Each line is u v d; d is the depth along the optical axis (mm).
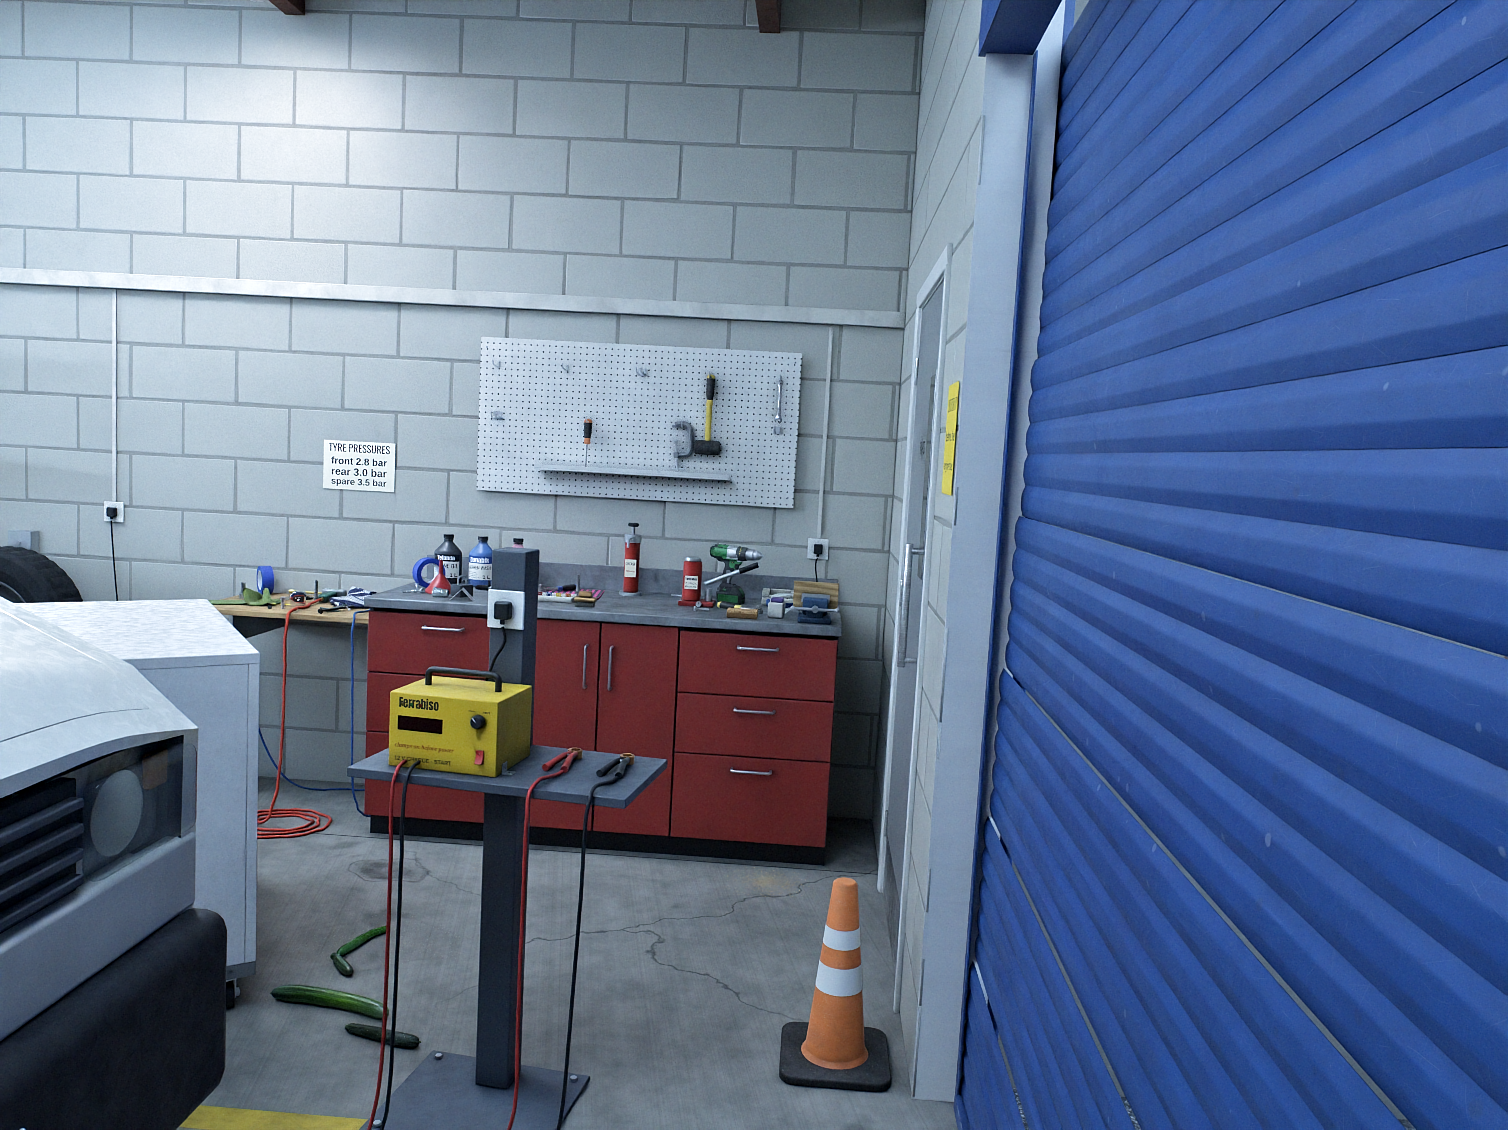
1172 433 1450
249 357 4610
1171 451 1468
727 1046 2824
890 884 3568
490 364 4536
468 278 4534
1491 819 720
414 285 4547
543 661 4025
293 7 4391
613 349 4505
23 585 4477
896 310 4458
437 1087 2556
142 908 1778
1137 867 1429
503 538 4625
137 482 4683
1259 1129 1032
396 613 4037
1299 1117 948
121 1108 1651
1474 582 769
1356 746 901
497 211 4503
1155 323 1554
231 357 4614
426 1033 2807
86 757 1624
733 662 3990
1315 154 1093
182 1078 1814
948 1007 2613
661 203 4467
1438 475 822
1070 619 1932
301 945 3247
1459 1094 740
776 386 4485
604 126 4451
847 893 2719
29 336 4650
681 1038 2851
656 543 4593
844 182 4424
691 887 3839
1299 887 987
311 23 4473
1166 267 1549
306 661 4716
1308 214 1095
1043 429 2296
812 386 4503
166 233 4582
